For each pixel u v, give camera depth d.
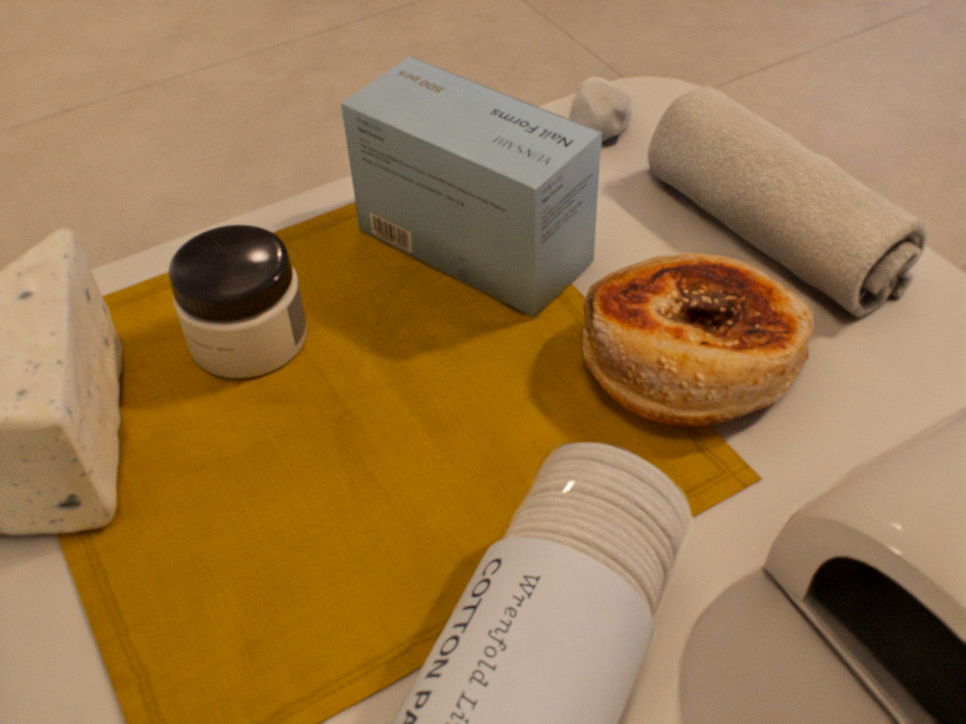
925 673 0.359
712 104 0.527
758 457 0.435
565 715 0.303
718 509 0.418
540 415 0.451
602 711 0.313
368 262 0.523
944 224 1.706
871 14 2.165
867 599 0.378
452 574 0.398
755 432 0.444
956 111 1.922
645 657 0.375
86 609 0.392
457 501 0.422
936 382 0.460
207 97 2.016
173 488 0.430
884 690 0.355
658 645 0.378
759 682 0.367
